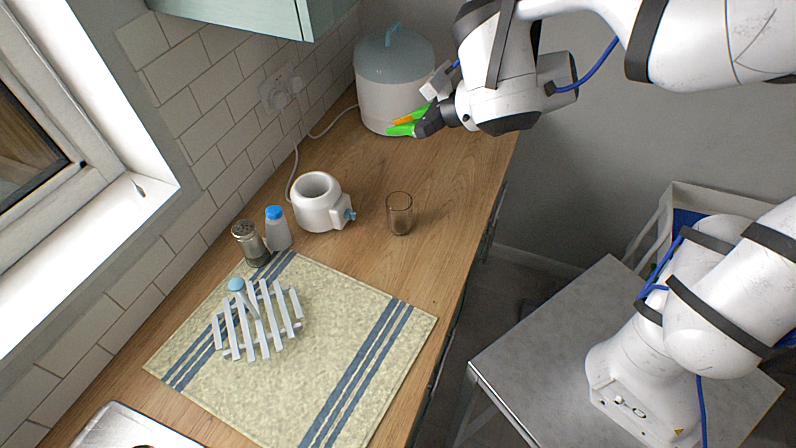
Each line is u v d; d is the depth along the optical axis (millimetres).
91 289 777
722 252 546
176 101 822
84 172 861
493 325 1870
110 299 812
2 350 675
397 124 817
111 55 688
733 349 481
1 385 678
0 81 708
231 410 786
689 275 554
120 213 858
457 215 1087
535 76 548
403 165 1211
